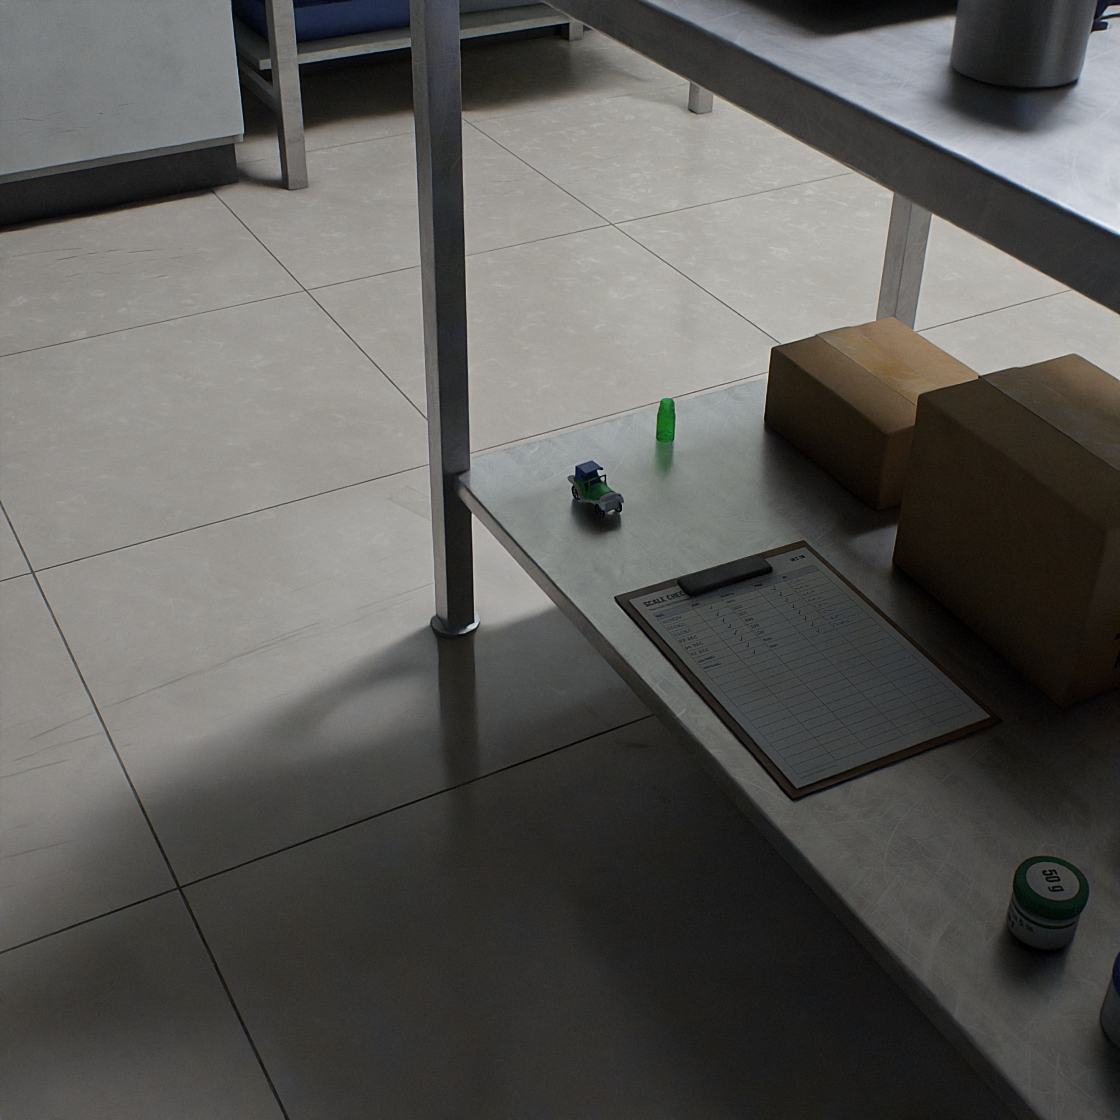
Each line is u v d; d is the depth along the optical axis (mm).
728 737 1387
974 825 1301
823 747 1371
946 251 2785
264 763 1680
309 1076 1357
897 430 1633
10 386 2348
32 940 1478
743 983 1445
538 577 1602
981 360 2450
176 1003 1419
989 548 1454
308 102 3386
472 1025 1403
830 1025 1407
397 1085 1351
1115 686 1443
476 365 2417
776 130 3276
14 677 1793
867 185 3034
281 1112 1327
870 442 1657
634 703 1768
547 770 1677
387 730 1726
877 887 1244
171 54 2743
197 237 2799
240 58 3440
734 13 1053
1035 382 1513
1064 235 790
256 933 1488
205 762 1681
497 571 1973
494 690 1784
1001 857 1272
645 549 1624
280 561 1986
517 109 3363
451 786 1655
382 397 2333
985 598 1480
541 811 1626
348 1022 1404
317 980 1443
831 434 1716
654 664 1470
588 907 1519
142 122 2781
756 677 1449
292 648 1842
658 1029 1402
